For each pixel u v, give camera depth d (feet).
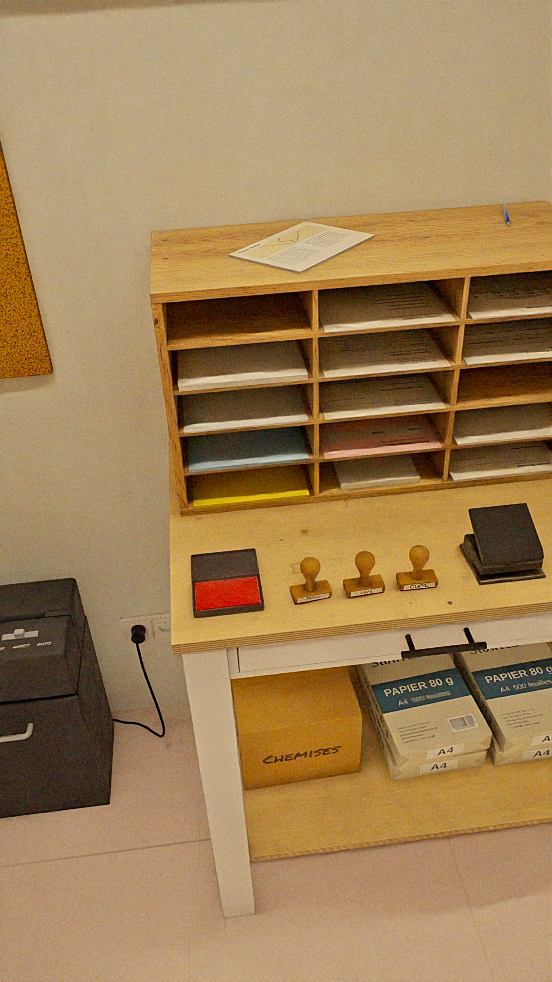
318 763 5.478
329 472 4.765
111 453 5.456
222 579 4.030
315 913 5.532
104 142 4.279
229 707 4.169
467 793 5.457
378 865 5.796
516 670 5.905
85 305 4.808
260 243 4.238
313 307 3.888
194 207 4.538
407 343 4.398
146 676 6.343
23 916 5.603
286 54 4.130
